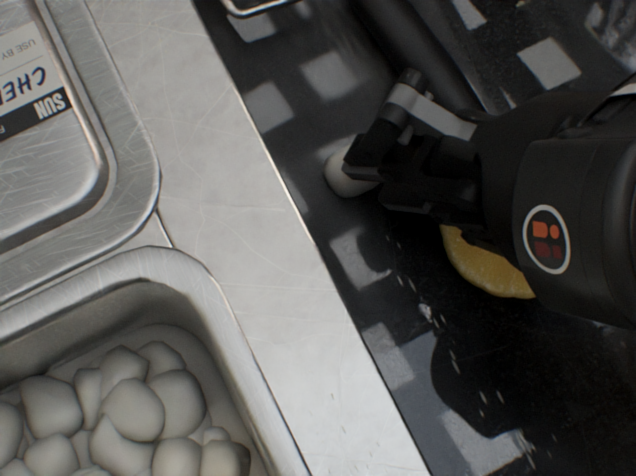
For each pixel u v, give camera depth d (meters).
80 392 0.481
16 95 0.464
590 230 0.356
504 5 0.615
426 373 0.569
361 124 0.601
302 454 0.431
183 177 0.459
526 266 0.389
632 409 0.564
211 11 0.617
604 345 0.571
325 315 0.445
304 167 0.595
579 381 0.567
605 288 0.358
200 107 0.466
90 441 0.479
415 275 0.581
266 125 0.601
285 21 0.615
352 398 0.437
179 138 0.463
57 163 0.457
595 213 0.353
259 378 0.437
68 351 0.484
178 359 0.490
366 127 0.600
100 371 0.486
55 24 0.474
